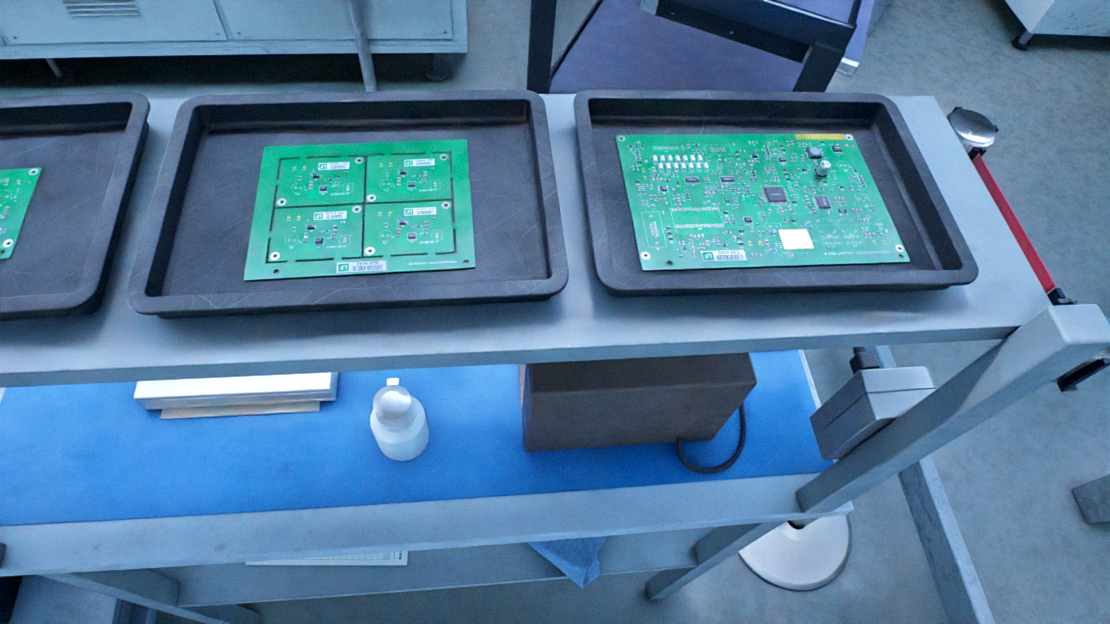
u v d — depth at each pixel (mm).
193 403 778
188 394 761
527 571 1145
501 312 424
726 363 681
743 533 959
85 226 431
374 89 2292
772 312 440
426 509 749
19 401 775
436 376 835
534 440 755
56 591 1270
